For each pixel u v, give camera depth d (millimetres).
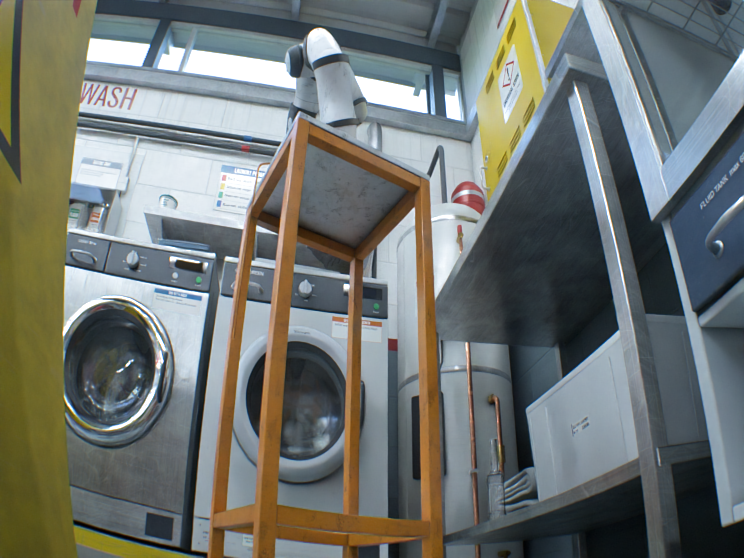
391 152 3324
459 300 1677
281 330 897
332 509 1575
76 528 1237
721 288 587
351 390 1322
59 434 217
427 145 3434
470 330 1852
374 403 1803
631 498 896
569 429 1044
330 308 1942
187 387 1646
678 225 688
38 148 248
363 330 1935
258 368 1731
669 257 1437
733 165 581
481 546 1694
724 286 584
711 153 623
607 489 726
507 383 2136
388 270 2891
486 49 3398
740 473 528
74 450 1405
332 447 1646
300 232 1448
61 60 292
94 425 1435
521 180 1233
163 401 1570
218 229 2458
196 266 1875
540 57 1885
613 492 767
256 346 1748
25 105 234
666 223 735
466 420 1944
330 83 1457
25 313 208
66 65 301
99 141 2796
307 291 1928
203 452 1553
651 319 868
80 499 1334
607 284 1632
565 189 1260
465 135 3503
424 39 4100
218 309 1822
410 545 1797
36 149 245
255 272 1932
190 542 1558
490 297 1667
